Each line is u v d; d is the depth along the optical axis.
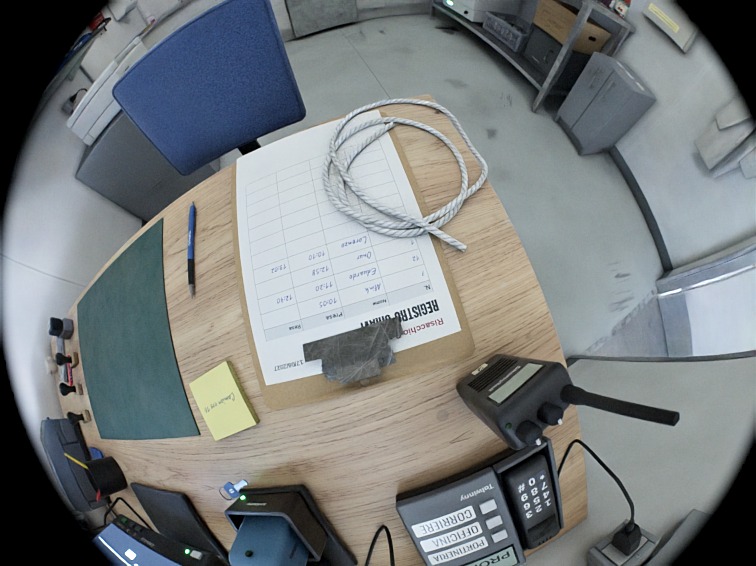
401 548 0.197
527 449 0.198
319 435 0.231
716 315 0.479
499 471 0.188
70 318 0.250
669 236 0.893
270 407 0.234
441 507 0.182
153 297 0.257
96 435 0.196
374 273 0.261
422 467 0.223
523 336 0.249
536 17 0.739
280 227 0.272
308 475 0.221
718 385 0.146
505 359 0.207
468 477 0.198
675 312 0.817
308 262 0.263
